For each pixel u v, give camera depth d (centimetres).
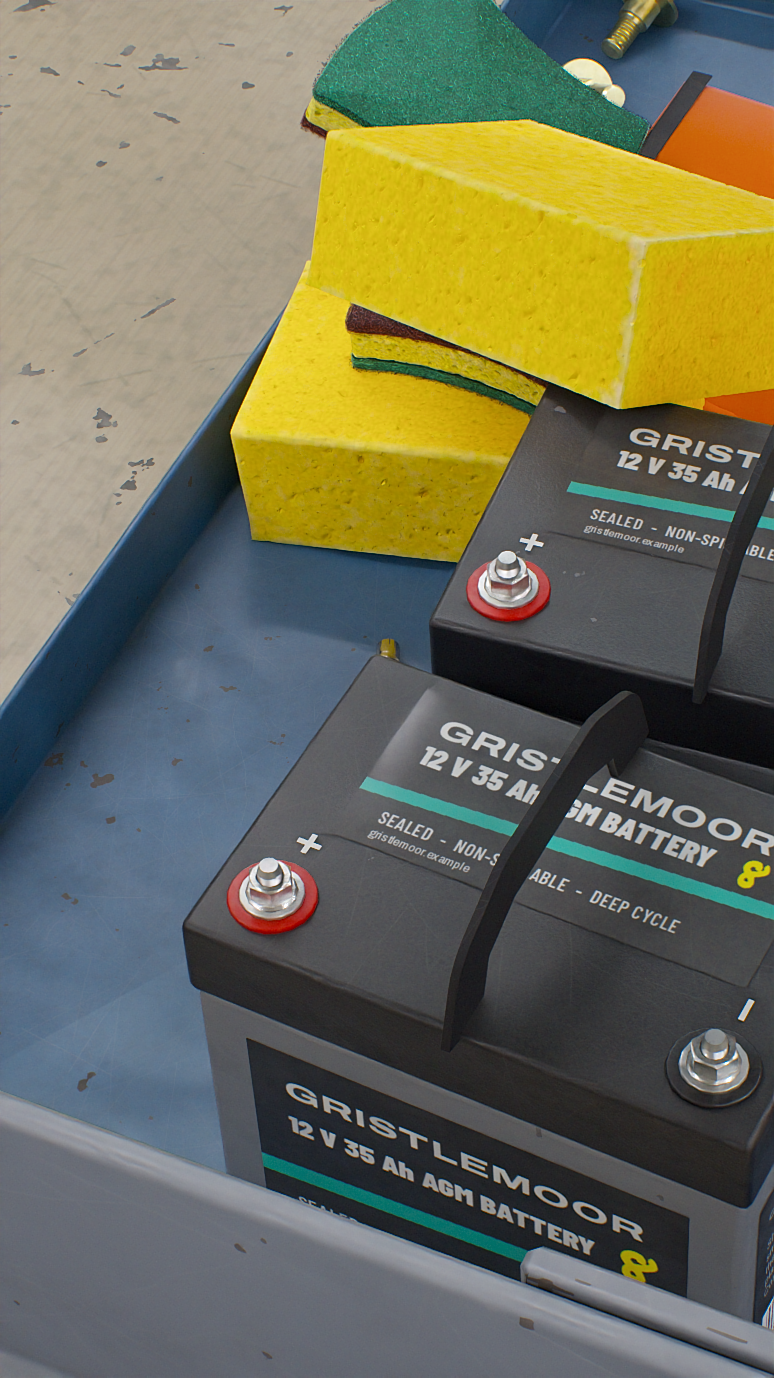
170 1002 120.9
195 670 132.1
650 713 109.8
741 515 106.9
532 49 148.3
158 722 130.3
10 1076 118.9
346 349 135.3
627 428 116.4
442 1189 106.0
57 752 129.5
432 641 111.3
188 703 130.9
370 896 102.7
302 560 136.0
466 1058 99.6
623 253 113.9
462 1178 104.9
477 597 111.0
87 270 170.9
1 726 124.7
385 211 122.5
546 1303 30.7
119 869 125.3
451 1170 104.9
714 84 156.3
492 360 130.5
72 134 178.7
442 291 120.8
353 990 100.3
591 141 128.9
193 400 163.7
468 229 119.3
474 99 145.5
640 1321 30.7
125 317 168.2
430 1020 99.4
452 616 110.7
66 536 157.6
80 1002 121.1
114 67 182.6
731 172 149.3
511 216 117.6
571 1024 98.9
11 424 163.2
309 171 175.6
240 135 177.9
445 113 144.5
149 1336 34.4
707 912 101.5
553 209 116.2
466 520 132.5
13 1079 118.8
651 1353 30.3
